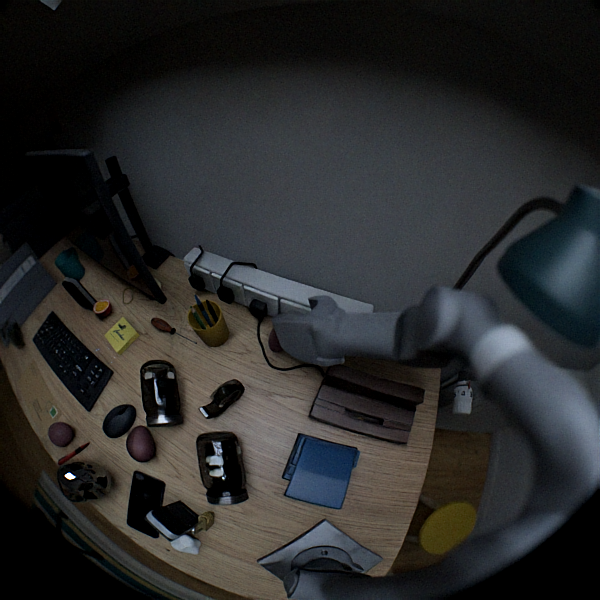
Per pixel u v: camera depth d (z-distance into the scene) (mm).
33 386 290
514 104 184
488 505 394
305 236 464
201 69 303
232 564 130
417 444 328
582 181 178
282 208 439
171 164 468
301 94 290
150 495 213
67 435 228
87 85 385
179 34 264
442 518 350
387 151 301
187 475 272
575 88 116
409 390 359
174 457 294
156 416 300
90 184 234
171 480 256
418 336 203
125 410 325
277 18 223
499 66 165
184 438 329
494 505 362
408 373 450
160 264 663
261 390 424
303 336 332
